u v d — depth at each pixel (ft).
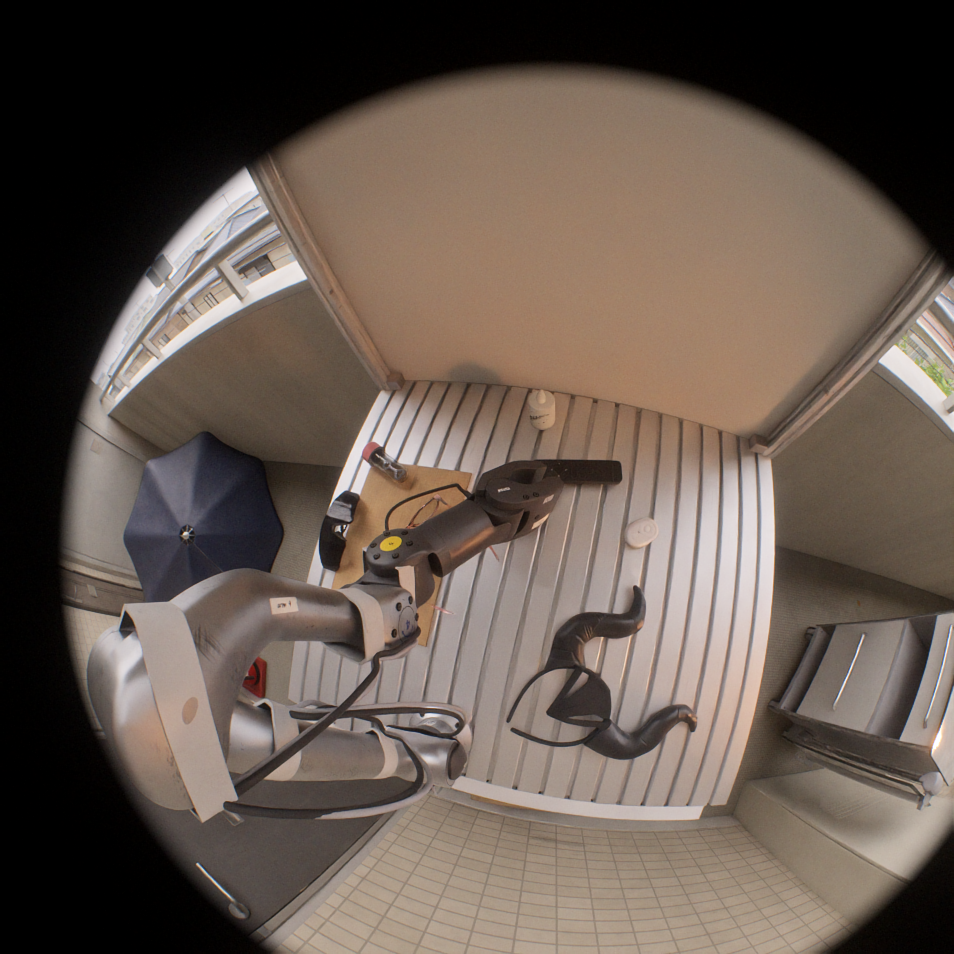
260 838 1.137
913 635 1.860
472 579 1.611
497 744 1.452
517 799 1.349
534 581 1.606
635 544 1.603
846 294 0.603
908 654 1.819
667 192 0.555
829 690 2.597
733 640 1.515
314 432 3.390
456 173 0.553
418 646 1.533
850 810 1.725
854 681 2.288
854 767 1.605
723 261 0.766
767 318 0.935
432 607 1.566
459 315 1.339
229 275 0.942
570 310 1.235
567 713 1.341
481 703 1.467
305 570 4.138
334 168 0.375
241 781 0.229
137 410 2.155
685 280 0.920
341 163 0.364
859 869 0.796
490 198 0.682
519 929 1.255
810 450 2.001
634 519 1.672
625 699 1.464
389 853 1.824
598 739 1.327
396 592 0.848
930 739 0.916
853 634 2.719
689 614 1.574
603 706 1.370
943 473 1.278
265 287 1.201
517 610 1.573
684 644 1.541
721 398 1.539
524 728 1.438
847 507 2.526
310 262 0.801
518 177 0.586
